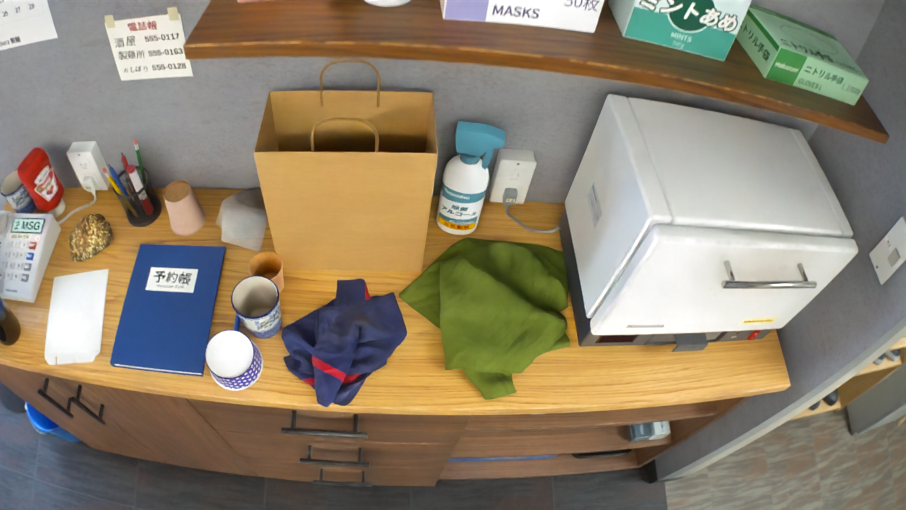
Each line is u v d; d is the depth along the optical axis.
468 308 0.921
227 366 0.802
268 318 0.824
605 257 0.812
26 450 1.381
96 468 1.416
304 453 1.166
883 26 0.651
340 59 0.832
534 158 0.998
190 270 0.930
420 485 1.483
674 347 0.948
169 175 1.032
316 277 0.970
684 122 0.792
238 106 0.899
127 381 0.804
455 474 1.507
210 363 0.800
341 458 1.195
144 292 0.891
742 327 0.872
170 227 1.001
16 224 0.894
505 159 0.985
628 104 0.799
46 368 0.786
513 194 1.034
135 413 0.990
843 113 0.625
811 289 0.772
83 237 0.920
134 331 0.844
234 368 0.802
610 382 0.898
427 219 0.876
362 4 0.603
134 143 0.902
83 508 1.320
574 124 0.953
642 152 0.733
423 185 0.809
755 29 0.633
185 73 0.826
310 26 0.567
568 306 0.983
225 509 1.426
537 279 0.974
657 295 0.758
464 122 0.868
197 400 0.882
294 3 0.597
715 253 0.671
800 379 0.947
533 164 0.992
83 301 0.874
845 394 1.702
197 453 1.251
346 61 0.773
